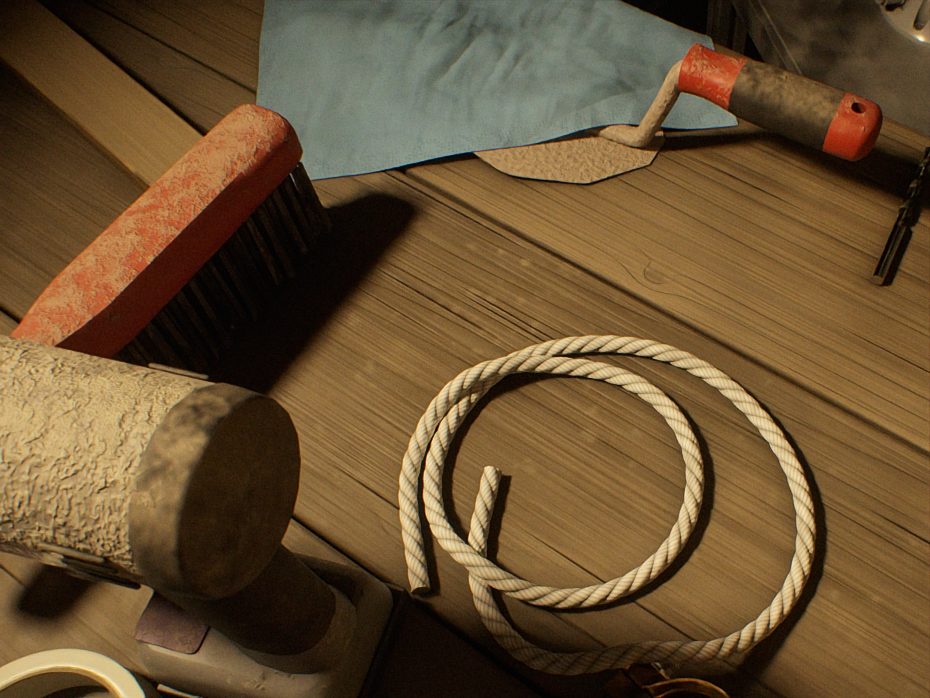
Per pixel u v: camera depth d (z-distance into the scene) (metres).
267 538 0.261
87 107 0.561
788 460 0.452
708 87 0.493
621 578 0.423
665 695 0.363
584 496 0.453
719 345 0.498
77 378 0.240
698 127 0.578
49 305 0.406
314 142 0.574
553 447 0.467
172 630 0.372
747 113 0.491
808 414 0.475
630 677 0.380
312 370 0.491
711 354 0.494
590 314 0.508
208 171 0.446
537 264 0.526
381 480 0.458
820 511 0.448
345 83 0.589
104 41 0.625
